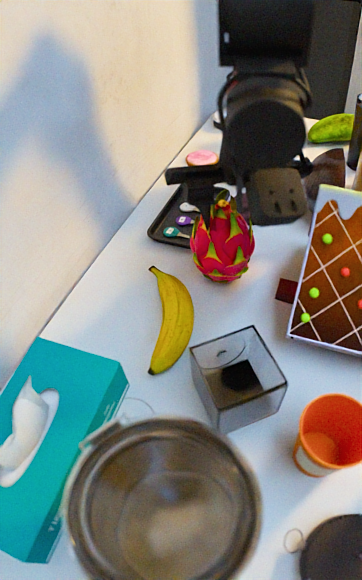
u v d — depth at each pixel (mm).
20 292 482
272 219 311
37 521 302
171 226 627
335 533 296
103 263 590
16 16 330
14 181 416
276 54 265
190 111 830
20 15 334
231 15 232
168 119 739
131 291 546
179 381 447
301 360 446
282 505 343
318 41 1486
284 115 241
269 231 600
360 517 302
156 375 455
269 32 238
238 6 226
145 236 621
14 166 408
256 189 308
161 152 754
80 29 424
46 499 315
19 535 294
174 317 465
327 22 1401
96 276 573
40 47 377
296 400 414
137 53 560
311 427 373
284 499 347
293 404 412
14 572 319
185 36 693
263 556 314
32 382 397
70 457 340
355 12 1306
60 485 323
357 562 277
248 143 266
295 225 604
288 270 542
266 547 319
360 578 267
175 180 378
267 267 550
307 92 261
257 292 521
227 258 473
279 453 378
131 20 513
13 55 348
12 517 305
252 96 243
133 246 608
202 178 376
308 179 549
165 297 492
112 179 614
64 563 324
